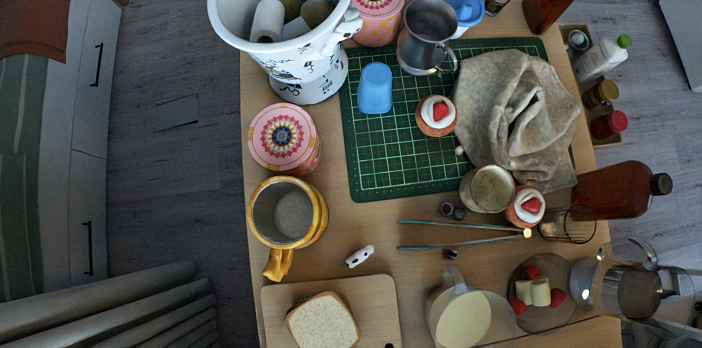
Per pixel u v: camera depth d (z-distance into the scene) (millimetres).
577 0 1521
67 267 1032
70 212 1090
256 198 464
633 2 1530
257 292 558
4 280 757
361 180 593
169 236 1305
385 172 595
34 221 895
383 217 582
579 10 1509
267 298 535
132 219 1317
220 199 1335
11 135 863
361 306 533
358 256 532
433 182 592
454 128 590
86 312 648
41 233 940
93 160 1255
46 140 1006
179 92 1423
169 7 1512
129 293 794
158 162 1364
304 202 578
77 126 1172
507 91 555
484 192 576
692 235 1291
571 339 536
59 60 1031
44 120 1001
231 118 1398
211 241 1303
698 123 1398
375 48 640
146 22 1498
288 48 380
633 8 1522
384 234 577
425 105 552
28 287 807
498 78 581
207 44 1467
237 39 384
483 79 595
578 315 544
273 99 623
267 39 455
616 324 539
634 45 1477
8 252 780
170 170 1357
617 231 1301
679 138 1382
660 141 1379
